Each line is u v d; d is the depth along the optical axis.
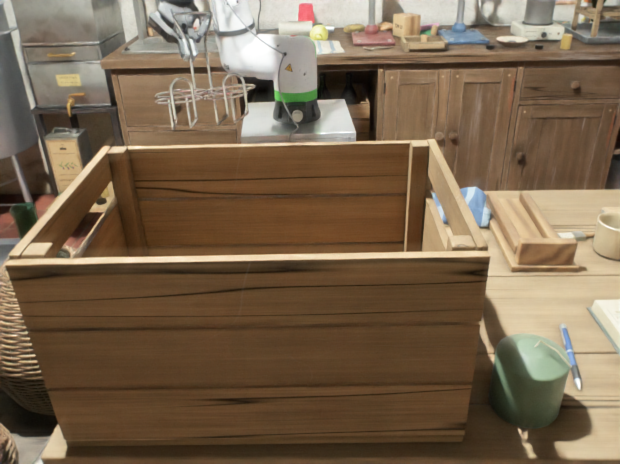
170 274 0.611
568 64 2.290
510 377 0.728
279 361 0.669
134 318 0.640
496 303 0.985
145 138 2.478
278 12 2.766
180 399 0.699
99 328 0.652
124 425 0.722
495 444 0.730
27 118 2.673
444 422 0.717
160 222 0.955
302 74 1.770
